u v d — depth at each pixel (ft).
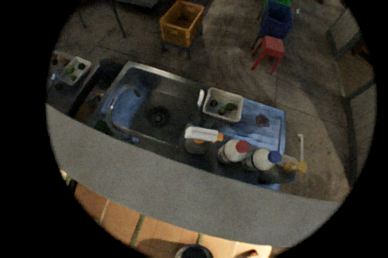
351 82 8.443
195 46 7.657
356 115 6.411
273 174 1.951
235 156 1.333
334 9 13.833
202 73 6.932
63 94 2.764
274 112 3.246
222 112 2.903
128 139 2.287
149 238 2.061
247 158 1.607
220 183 1.178
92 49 6.687
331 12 13.095
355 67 9.336
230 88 6.777
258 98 6.751
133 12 8.318
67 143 1.111
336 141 6.329
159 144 2.600
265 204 1.144
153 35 7.617
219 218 1.058
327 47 9.690
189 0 9.614
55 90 2.764
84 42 6.823
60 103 2.667
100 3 8.465
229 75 7.111
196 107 3.823
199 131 1.176
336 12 13.535
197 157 1.767
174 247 2.055
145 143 2.570
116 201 1.001
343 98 7.574
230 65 7.409
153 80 3.523
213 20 8.896
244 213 1.095
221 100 3.190
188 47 6.595
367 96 5.938
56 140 1.095
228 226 1.038
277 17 8.068
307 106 6.974
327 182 5.396
